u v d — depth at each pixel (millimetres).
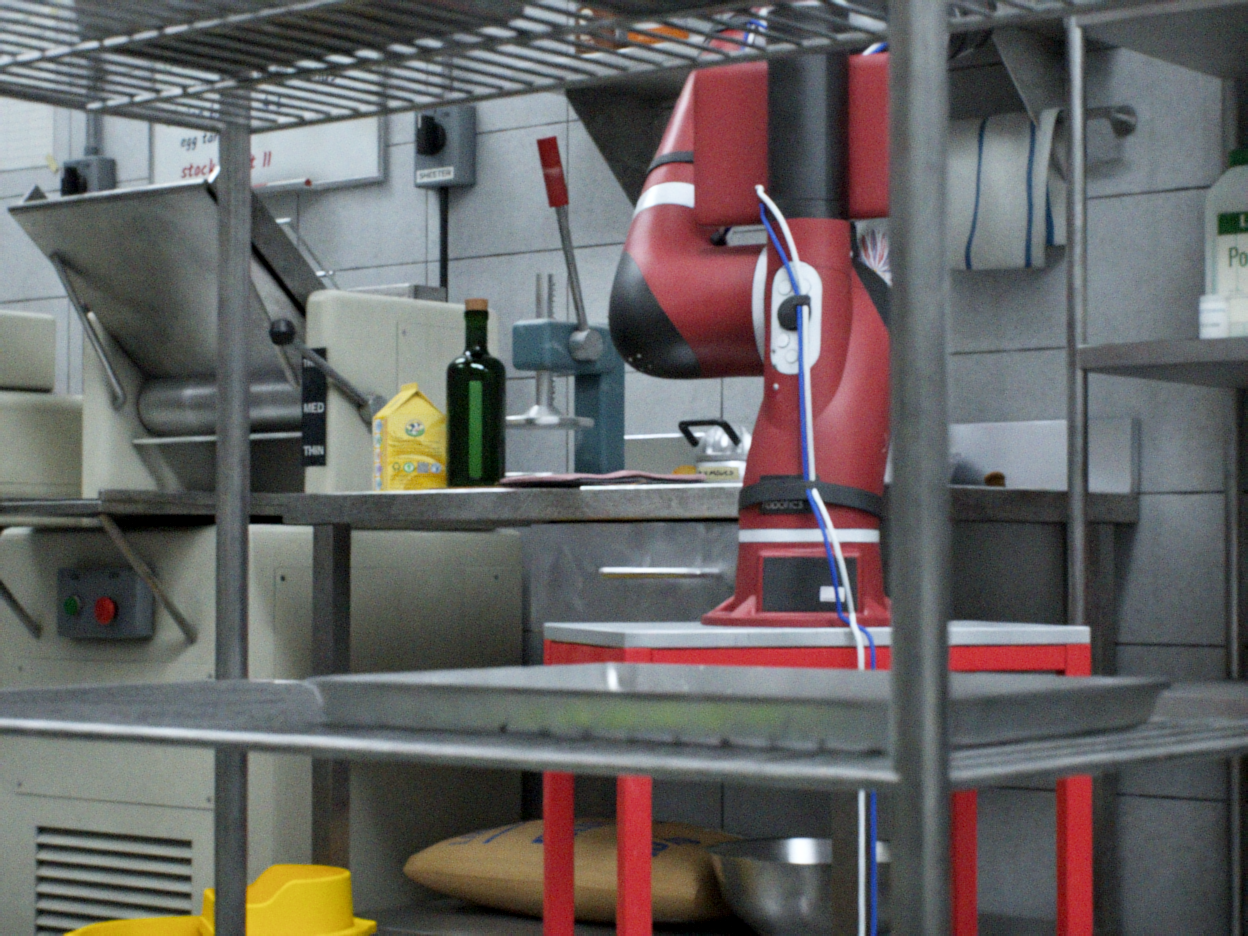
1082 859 2473
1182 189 3471
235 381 1975
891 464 1108
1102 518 3411
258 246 3740
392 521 3408
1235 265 3216
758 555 2494
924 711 1095
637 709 1287
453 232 4279
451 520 3343
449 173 4225
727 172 2622
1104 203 3542
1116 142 3533
